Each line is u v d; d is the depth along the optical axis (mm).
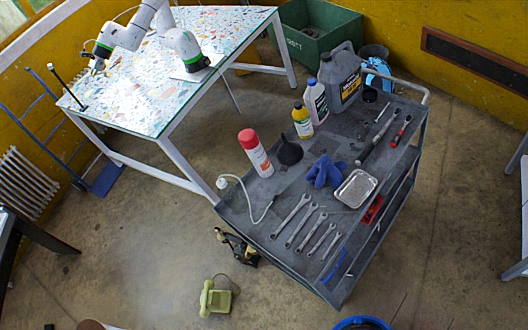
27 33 1586
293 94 2761
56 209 2013
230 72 3098
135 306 1516
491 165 2075
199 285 1628
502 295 1475
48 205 1966
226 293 1556
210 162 2281
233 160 2280
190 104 1549
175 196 2079
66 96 1697
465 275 1582
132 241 1829
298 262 914
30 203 1687
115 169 2282
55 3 1831
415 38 2517
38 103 1802
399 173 1481
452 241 1730
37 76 1582
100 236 1851
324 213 1027
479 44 2085
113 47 1248
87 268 1670
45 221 1927
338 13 2964
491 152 2153
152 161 2327
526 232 1490
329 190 1089
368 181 1088
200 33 2026
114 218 1958
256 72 3052
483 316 1414
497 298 1469
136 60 1880
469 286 1537
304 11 3293
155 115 1449
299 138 1272
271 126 2501
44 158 1911
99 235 1856
